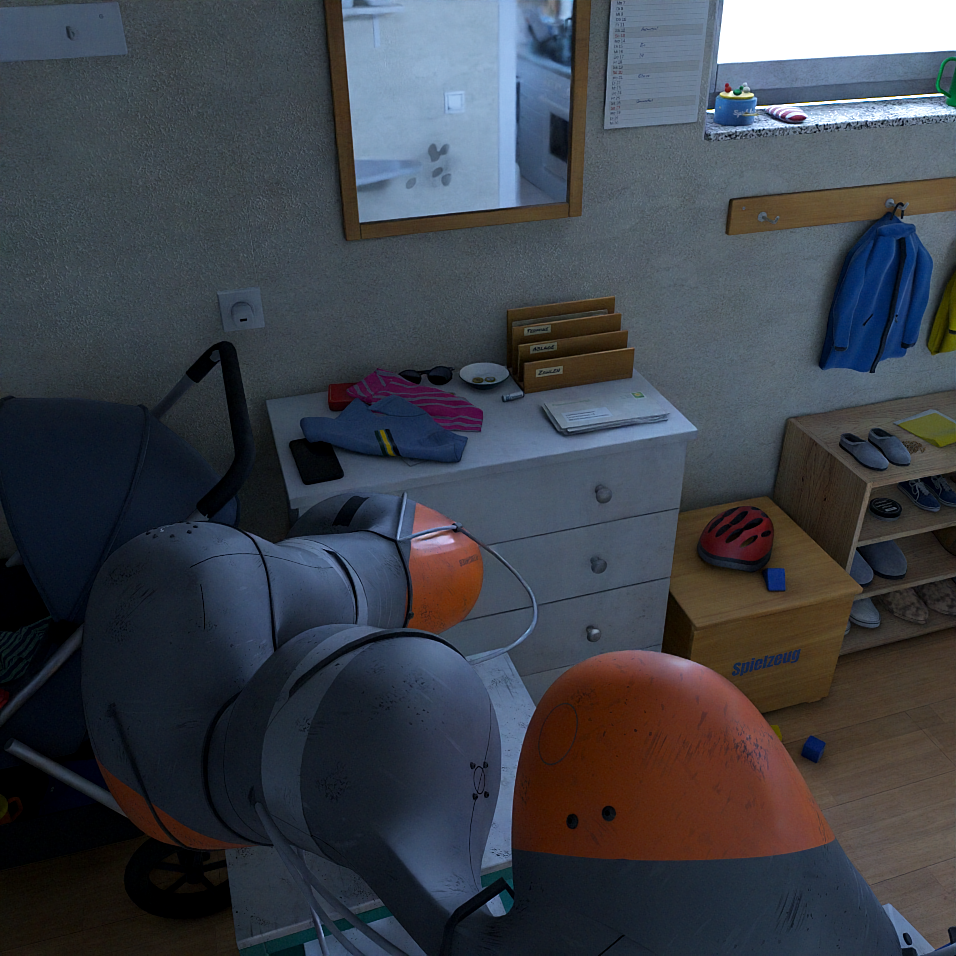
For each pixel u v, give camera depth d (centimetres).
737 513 219.3
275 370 192.8
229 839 57.8
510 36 170.9
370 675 49.2
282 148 170.5
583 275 202.4
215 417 194.2
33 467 142.4
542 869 38.0
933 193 216.1
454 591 99.4
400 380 193.4
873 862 193.9
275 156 170.9
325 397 194.2
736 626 207.4
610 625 203.3
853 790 209.7
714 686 39.4
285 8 158.8
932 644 250.1
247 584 65.9
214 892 183.7
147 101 159.9
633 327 213.1
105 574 63.4
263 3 157.4
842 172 208.1
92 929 183.6
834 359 228.1
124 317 178.0
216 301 181.6
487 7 167.1
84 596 147.1
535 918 36.8
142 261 173.6
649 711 37.8
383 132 173.1
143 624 60.7
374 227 181.0
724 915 34.9
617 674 39.8
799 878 36.8
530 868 38.8
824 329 229.8
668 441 179.6
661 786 36.2
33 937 182.2
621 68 180.3
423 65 169.1
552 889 37.1
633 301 209.5
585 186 191.8
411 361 200.9
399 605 92.3
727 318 219.5
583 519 185.1
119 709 61.0
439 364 203.3
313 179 175.1
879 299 220.4
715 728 37.7
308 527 103.3
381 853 43.4
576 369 194.6
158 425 160.1
